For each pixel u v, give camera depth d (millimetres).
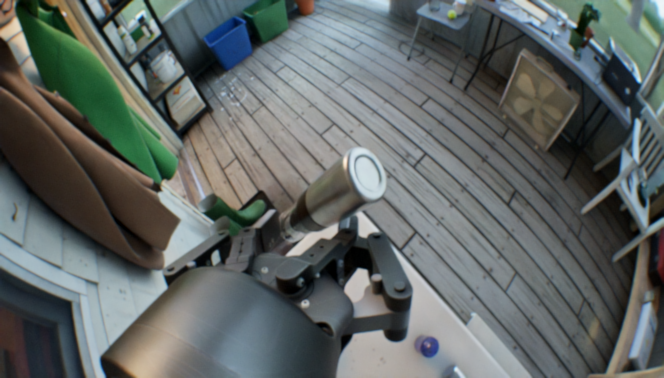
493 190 1301
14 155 142
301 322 65
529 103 1280
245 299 60
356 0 2591
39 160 191
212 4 2018
